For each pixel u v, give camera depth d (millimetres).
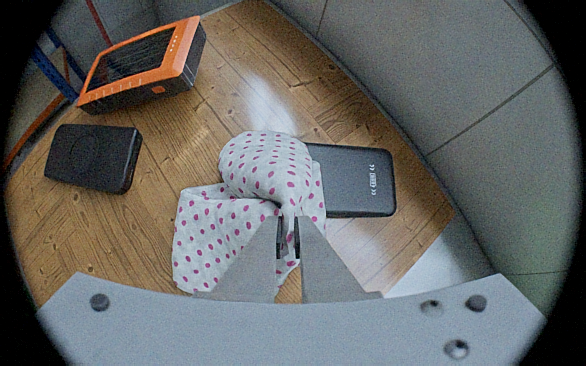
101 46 930
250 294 79
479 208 241
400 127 290
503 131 167
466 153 222
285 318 52
